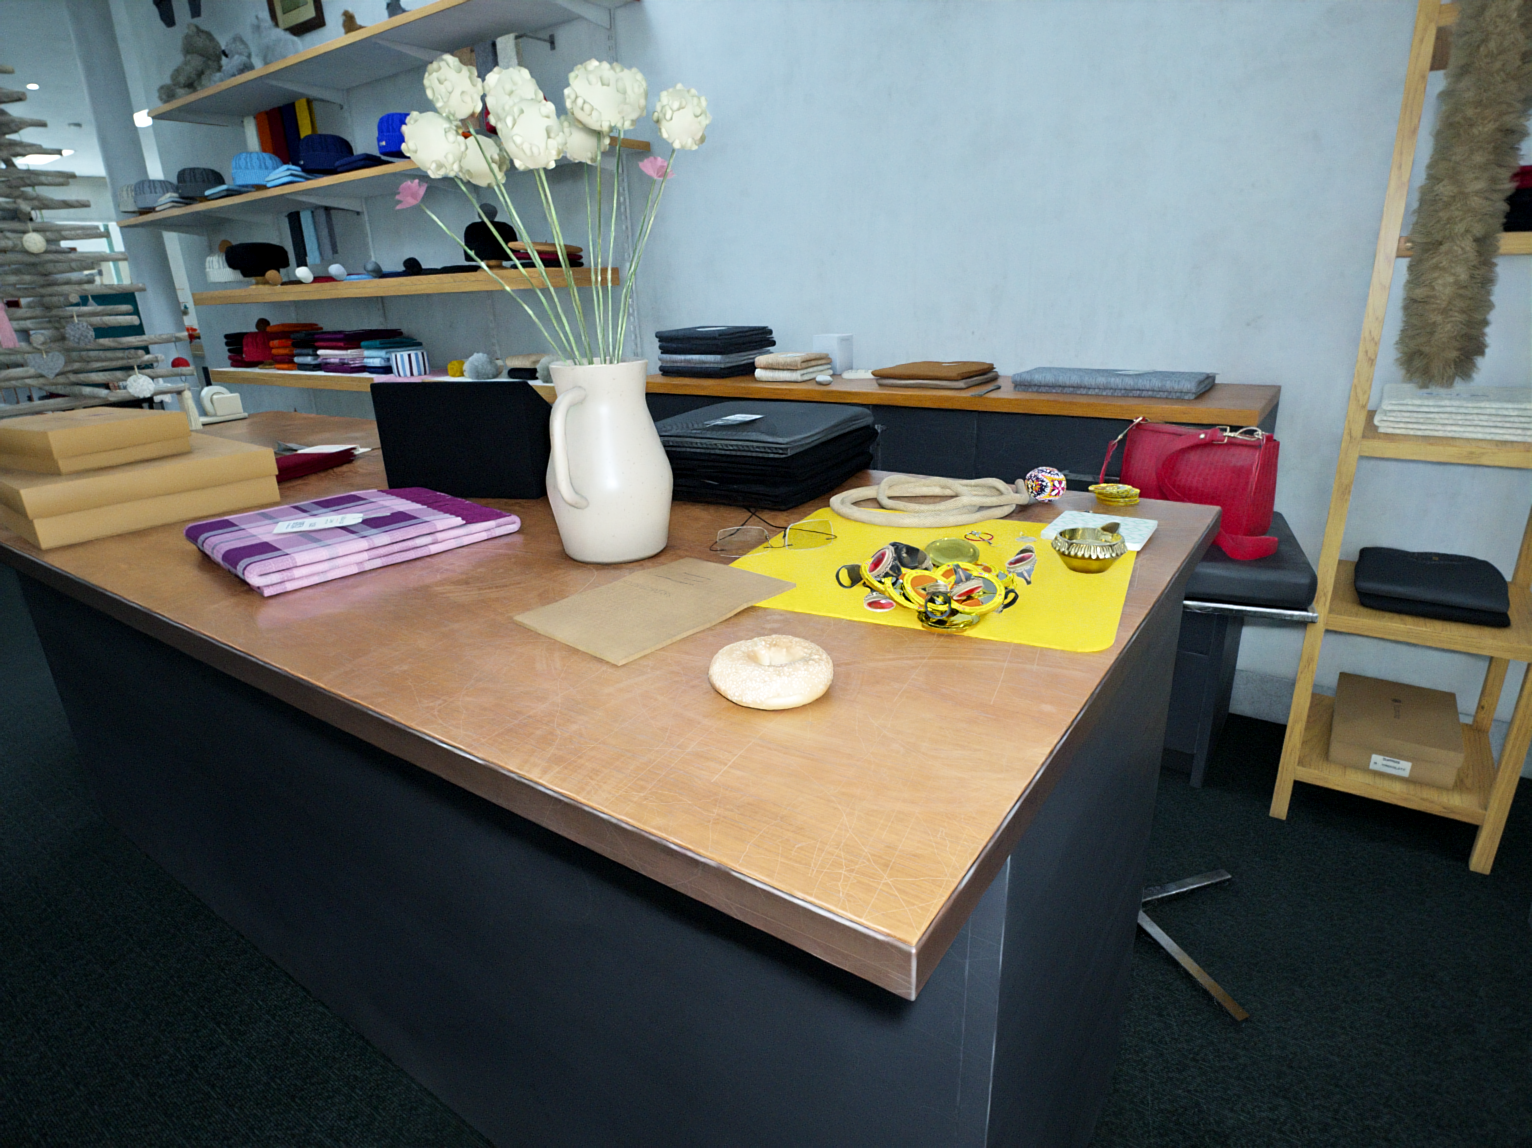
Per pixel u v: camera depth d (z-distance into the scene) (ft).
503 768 1.685
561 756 1.702
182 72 12.873
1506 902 5.266
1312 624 5.689
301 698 2.134
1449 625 5.363
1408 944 4.979
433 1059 4.130
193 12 12.583
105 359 5.209
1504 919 5.129
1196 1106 4.064
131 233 15.537
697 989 2.654
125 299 17.846
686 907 2.558
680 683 1.999
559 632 2.287
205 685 4.406
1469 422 5.102
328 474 4.559
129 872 6.037
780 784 1.581
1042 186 7.348
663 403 8.587
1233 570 3.832
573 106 2.171
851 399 7.274
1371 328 5.029
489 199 11.266
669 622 2.324
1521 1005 4.519
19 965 5.184
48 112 26.108
